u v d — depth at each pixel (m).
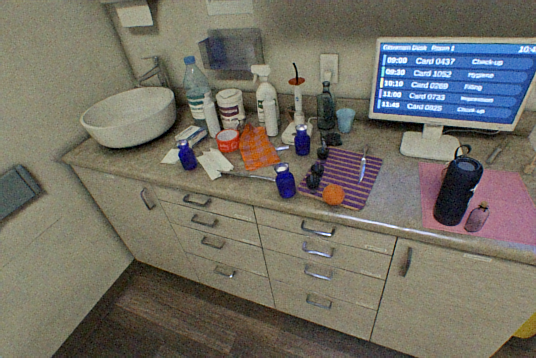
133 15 1.235
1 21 0.972
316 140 1.104
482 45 0.761
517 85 0.786
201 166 1.048
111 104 1.345
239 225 1.047
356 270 0.953
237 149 1.112
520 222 0.709
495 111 0.848
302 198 0.863
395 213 0.778
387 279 0.922
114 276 1.608
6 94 1.022
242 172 0.994
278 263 1.113
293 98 1.242
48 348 1.300
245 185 0.938
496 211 0.745
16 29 1.019
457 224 0.715
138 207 1.268
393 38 0.838
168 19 1.252
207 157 1.062
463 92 0.849
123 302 1.618
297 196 0.872
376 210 0.794
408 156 0.968
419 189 0.840
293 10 1.041
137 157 1.144
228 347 1.377
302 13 1.036
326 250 0.946
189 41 1.282
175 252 1.423
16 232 1.118
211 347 1.384
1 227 1.067
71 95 1.243
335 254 0.941
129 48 1.435
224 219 1.060
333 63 1.097
